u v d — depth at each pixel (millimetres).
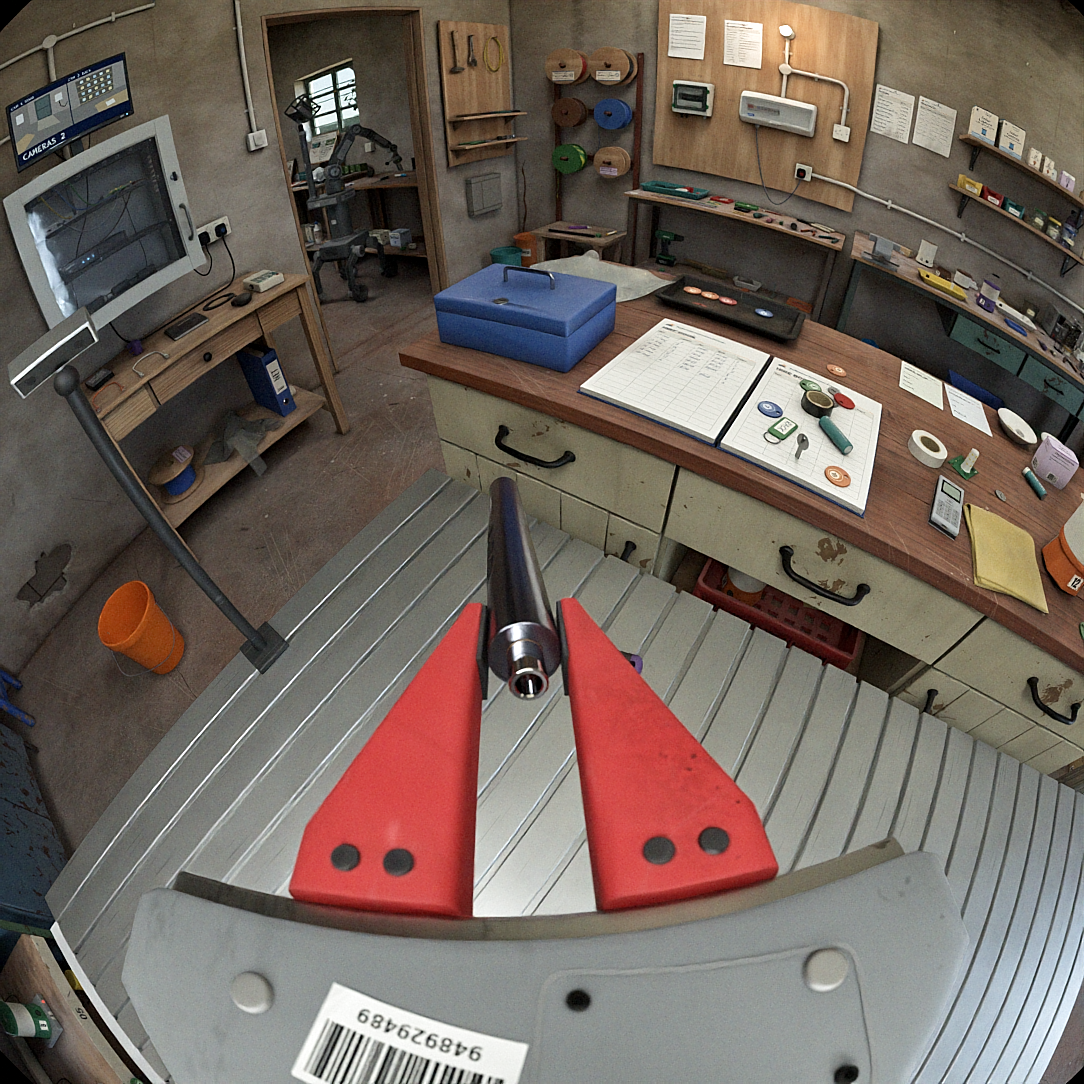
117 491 1591
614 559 712
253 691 574
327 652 617
